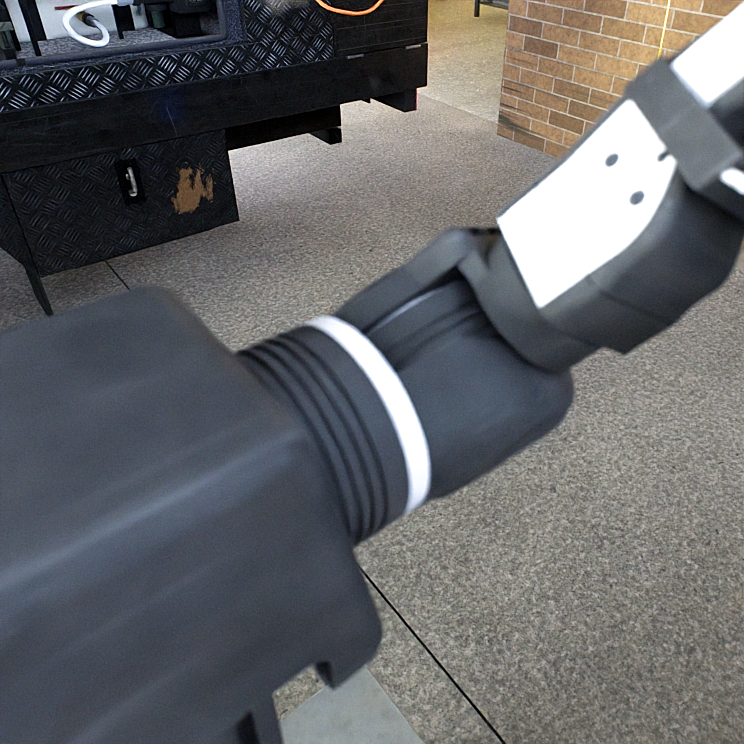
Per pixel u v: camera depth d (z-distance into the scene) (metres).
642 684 1.301
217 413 0.199
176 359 0.220
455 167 3.501
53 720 0.176
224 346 0.234
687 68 0.241
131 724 0.198
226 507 0.182
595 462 1.781
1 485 0.175
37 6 1.911
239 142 2.478
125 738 0.199
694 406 1.975
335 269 2.596
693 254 0.246
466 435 0.268
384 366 0.261
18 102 1.560
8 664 0.158
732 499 1.687
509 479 1.725
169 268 2.574
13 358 0.218
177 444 0.188
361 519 0.251
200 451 0.186
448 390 0.272
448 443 0.267
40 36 1.945
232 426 0.194
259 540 0.197
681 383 2.062
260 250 2.709
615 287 0.243
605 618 1.413
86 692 0.179
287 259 2.653
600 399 1.991
